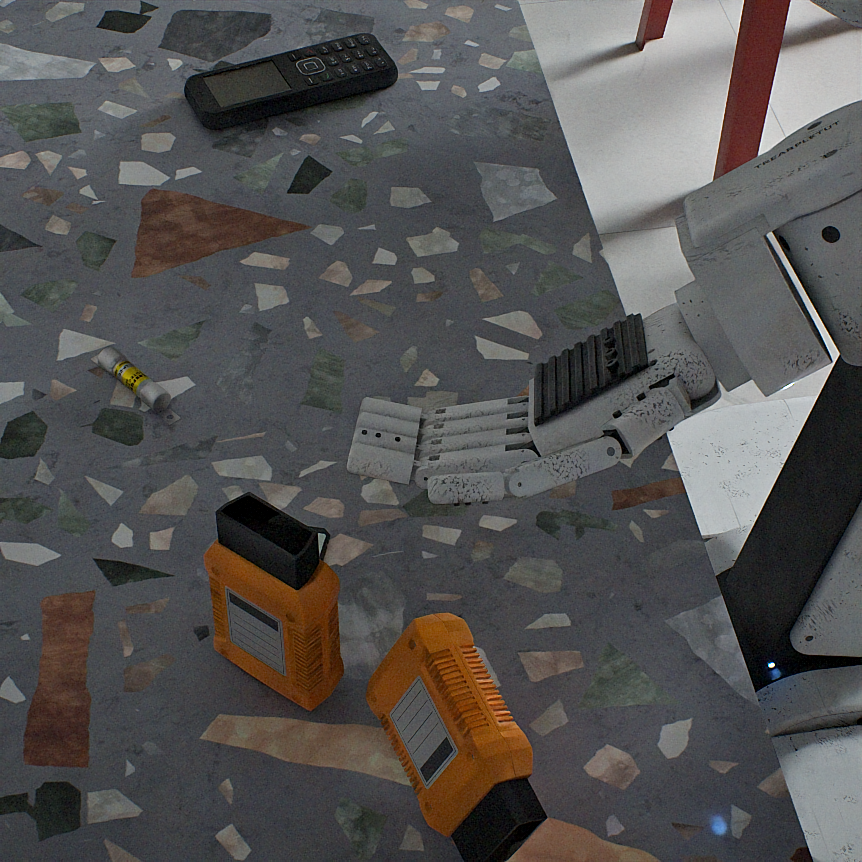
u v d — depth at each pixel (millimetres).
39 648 1048
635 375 916
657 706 1020
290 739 1006
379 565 1087
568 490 1126
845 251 889
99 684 1031
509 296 1243
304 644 978
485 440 950
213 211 1303
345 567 1087
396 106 1384
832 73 2790
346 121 1372
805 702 1525
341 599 1071
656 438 884
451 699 936
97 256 1272
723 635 1052
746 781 987
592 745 1003
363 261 1267
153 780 989
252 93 1374
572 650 1046
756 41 2473
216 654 1045
